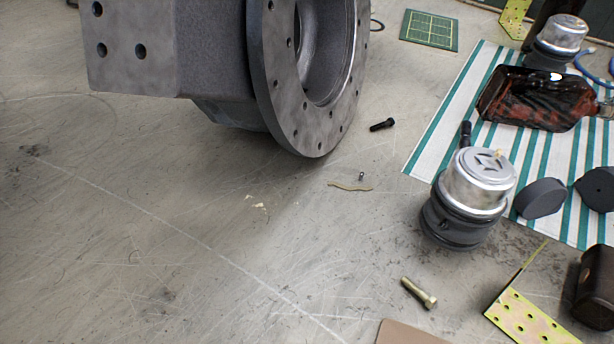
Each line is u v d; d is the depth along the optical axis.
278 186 0.608
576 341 0.486
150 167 0.606
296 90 0.528
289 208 0.581
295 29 0.668
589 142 0.769
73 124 0.652
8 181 0.560
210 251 0.519
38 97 0.688
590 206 0.643
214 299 0.475
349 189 0.617
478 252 0.564
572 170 0.707
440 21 1.065
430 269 0.536
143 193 0.571
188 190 0.583
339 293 0.498
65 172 0.582
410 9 1.097
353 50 0.686
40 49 0.785
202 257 0.511
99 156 0.610
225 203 0.575
